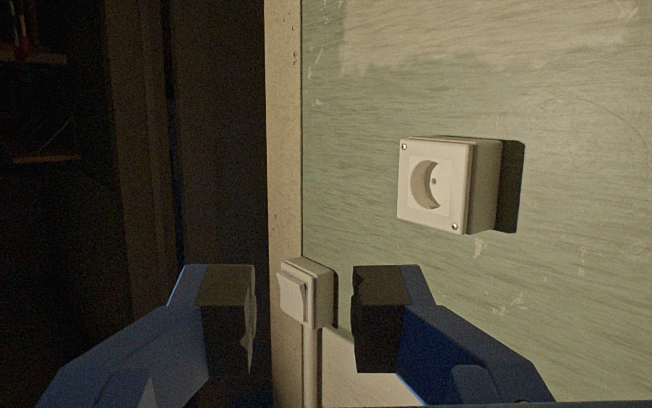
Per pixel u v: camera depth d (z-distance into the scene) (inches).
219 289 3.48
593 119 11.67
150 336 2.92
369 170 18.80
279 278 22.36
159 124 55.27
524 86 13.03
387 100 17.46
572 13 11.73
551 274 13.13
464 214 13.23
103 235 67.60
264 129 62.80
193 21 53.61
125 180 54.02
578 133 12.01
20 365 94.91
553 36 12.19
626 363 11.79
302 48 21.39
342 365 22.18
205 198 58.80
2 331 109.07
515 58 13.13
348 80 19.10
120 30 50.66
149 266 57.75
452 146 13.16
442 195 14.54
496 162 13.65
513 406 2.15
